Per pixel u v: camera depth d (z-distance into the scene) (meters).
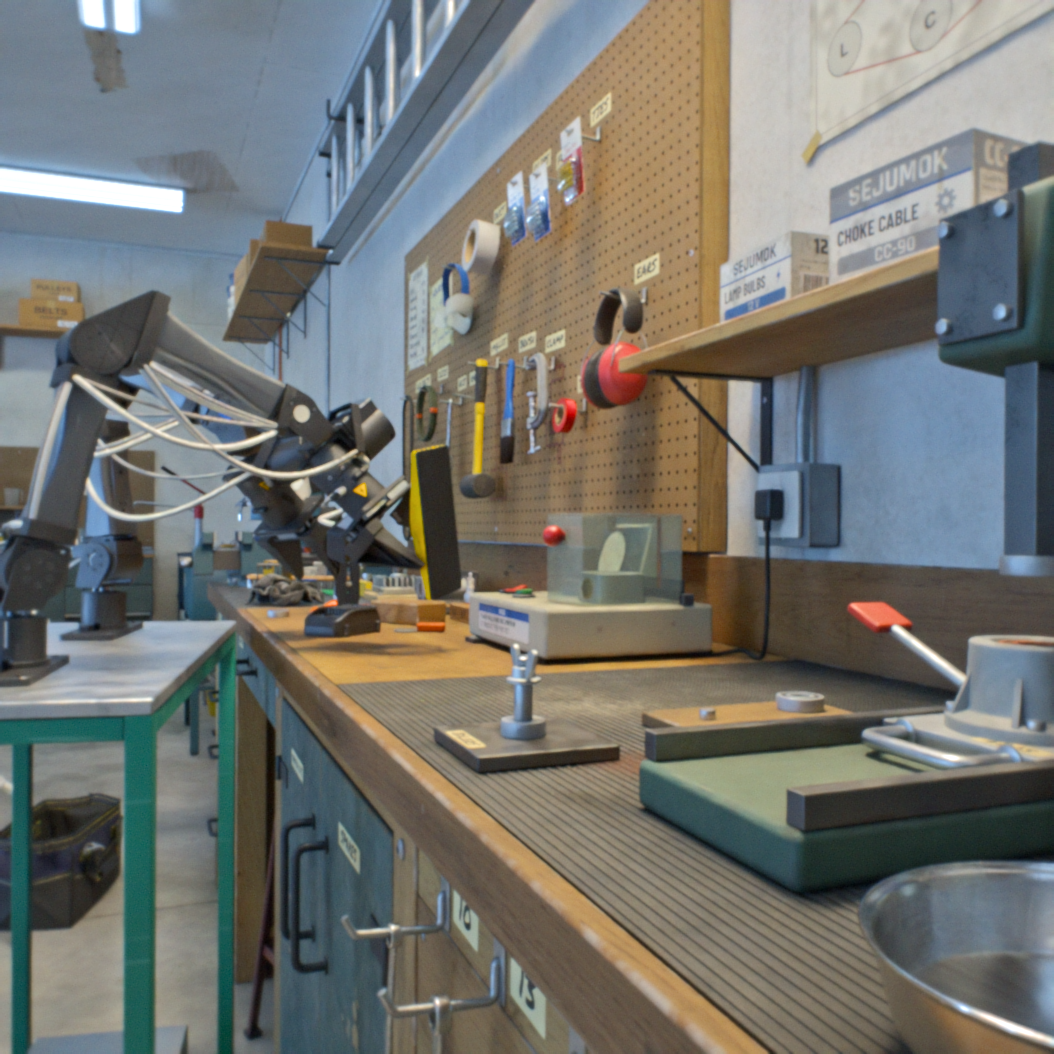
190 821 3.499
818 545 1.207
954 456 1.049
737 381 1.354
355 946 0.970
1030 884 0.366
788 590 1.267
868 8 1.171
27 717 0.916
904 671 1.073
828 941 0.399
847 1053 0.312
